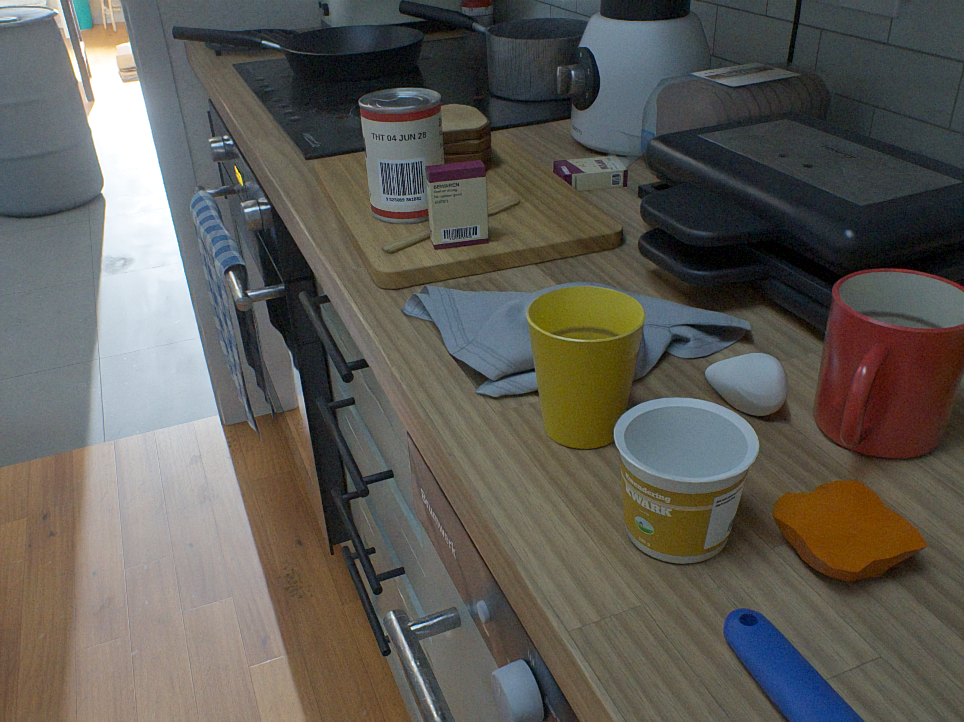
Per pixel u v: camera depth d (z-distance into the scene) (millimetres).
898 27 901
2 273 3071
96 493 2000
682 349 647
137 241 3276
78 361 2521
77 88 3512
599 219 831
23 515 1943
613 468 536
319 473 1301
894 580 449
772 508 499
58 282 2989
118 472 2064
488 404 601
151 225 3410
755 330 675
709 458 486
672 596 445
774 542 476
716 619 431
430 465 601
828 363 534
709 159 737
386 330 697
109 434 2200
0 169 3398
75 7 7099
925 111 894
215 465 2074
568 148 1079
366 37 1557
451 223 774
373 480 949
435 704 659
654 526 452
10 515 1944
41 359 2539
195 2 1745
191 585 1740
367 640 1604
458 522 652
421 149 807
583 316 566
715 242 661
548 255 793
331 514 1362
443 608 795
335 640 1607
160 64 1763
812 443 550
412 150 804
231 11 1778
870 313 561
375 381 932
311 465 1344
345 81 1390
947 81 862
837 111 1005
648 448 489
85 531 1889
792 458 538
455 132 922
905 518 488
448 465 554
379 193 832
